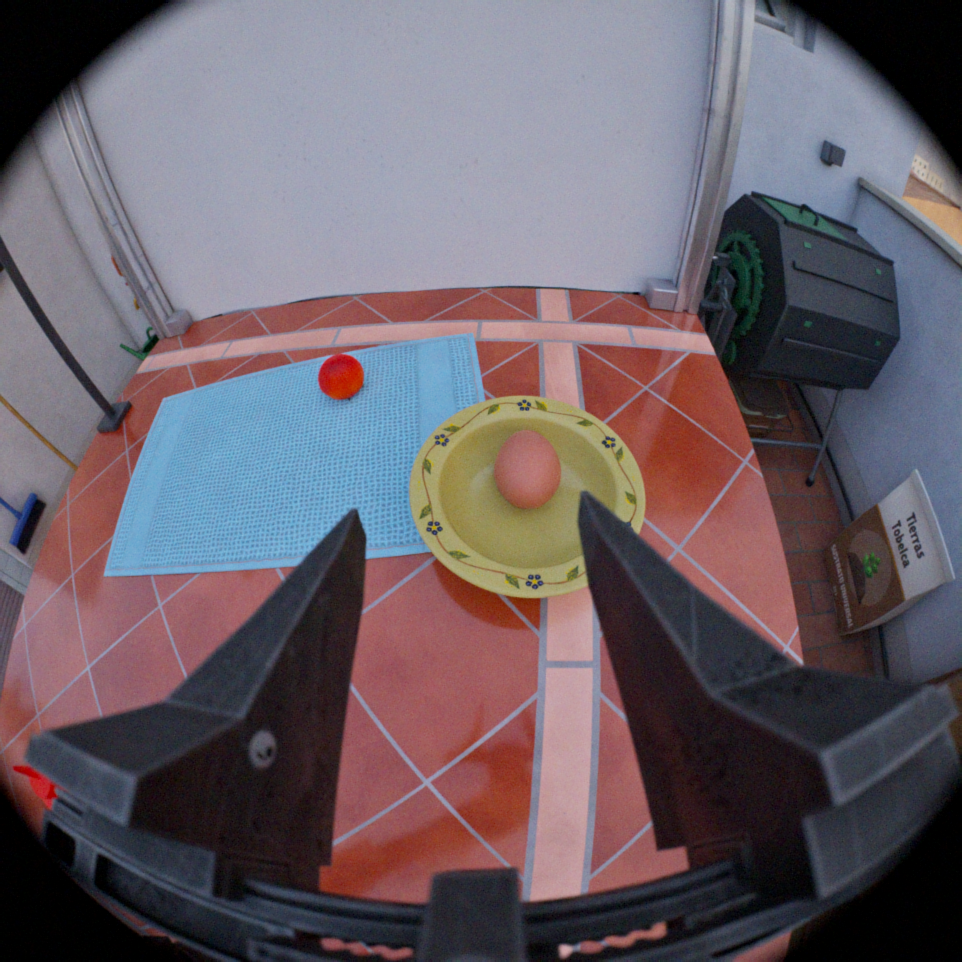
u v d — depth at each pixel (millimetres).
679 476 409
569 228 528
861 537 969
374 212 519
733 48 231
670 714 57
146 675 310
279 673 57
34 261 966
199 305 650
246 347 592
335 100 368
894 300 726
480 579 307
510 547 363
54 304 1174
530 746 281
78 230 1150
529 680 311
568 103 370
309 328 599
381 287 632
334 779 70
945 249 532
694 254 485
